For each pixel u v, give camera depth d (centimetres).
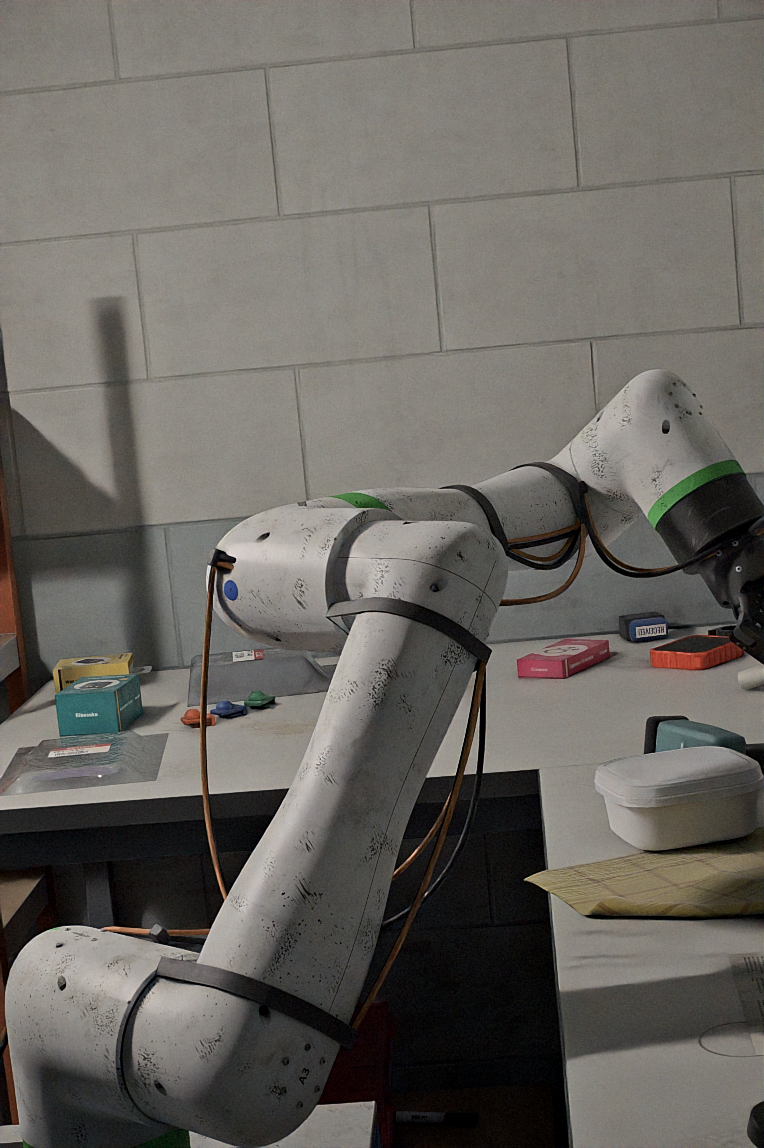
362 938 147.4
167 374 301.5
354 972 146.7
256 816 230.9
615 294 295.8
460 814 229.5
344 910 146.5
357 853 148.4
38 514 305.9
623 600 302.7
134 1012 147.7
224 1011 142.8
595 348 297.1
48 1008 153.0
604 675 273.1
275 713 268.6
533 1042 314.3
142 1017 147.0
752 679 253.2
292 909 145.4
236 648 307.3
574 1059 141.0
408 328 298.3
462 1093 311.7
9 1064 281.7
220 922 147.9
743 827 188.3
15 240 299.7
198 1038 142.7
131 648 308.3
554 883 181.7
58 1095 153.9
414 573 156.5
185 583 306.2
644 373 194.6
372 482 302.2
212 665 283.8
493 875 310.5
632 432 192.2
